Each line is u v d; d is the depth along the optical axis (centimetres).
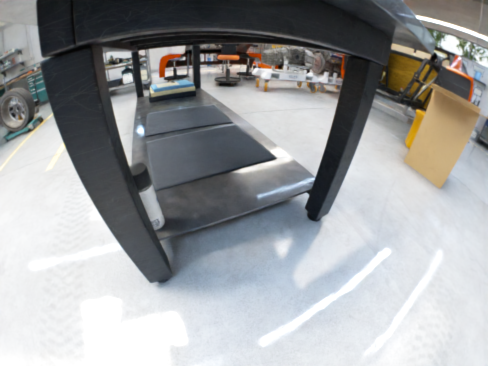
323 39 26.9
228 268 61.8
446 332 34.0
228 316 48.9
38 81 252.2
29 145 127.3
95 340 35.3
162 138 101.0
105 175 27.1
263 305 52.2
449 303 42.7
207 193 69.7
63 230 63.5
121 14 13.9
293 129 156.0
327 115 198.4
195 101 160.6
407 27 20.6
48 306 37.4
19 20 8.7
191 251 65.8
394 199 93.4
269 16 21.4
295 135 146.7
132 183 35.3
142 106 151.8
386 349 36.8
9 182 81.6
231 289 55.9
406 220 80.6
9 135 136.2
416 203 91.3
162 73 273.1
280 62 251.0
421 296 48.6
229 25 20.4
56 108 17.5
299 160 117.8
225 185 73.8
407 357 32.5
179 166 81.1
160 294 51.9
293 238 72.8
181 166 81.2
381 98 250.2
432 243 67.9
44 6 8.2
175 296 52.2
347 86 47.0
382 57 35.9
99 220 71.3
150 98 158.0
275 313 50.2
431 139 104.4
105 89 23.2
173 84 170.2
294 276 60.2
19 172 91.8
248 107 195.2
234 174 79.5
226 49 245.5
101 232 66.7
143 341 39.3
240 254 66.4
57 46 12.3
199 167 81.1
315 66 291.7
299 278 59.6
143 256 42.6
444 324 36.8
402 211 85.8
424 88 156.4
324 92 309.8
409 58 179.1
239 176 78.6
